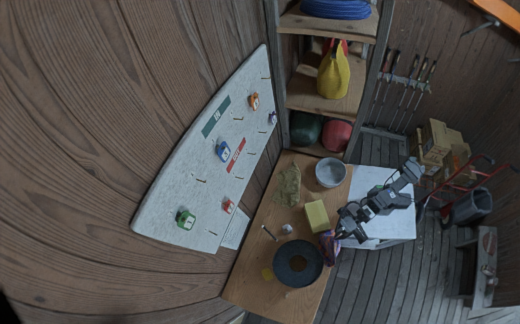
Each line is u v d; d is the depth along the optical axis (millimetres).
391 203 558
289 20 636
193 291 474
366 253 1486
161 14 236
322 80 835
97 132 186
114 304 180
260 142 767
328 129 1075
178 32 287
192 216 387
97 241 184
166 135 336
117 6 157
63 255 108
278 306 644
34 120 85
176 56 304
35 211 80
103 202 202
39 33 59
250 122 638
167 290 349
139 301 251
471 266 988
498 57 961
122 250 236
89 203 175
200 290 518
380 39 504
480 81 1256
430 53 1365
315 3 622
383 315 1073
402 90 1815
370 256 1462
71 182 146
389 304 1132
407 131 2224
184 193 379
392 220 969
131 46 210
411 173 674
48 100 102
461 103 1566
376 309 1128
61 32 91
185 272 439
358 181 1152
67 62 115
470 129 1727
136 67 233
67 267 107
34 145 86
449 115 1754
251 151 700
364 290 1268
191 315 456
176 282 390
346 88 868
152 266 312
